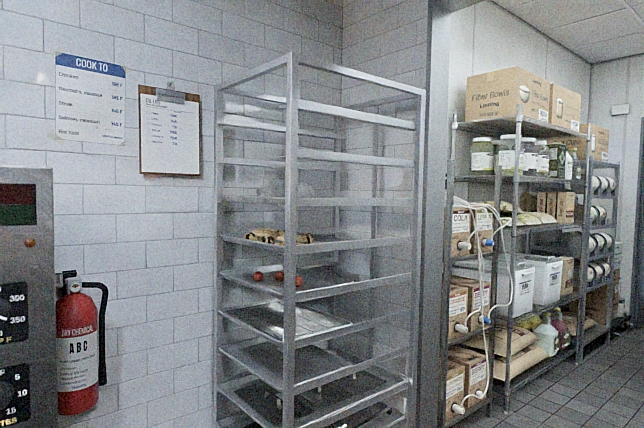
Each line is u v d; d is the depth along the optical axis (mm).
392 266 1864
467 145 2891
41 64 1286
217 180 1610
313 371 1484
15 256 679
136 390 1527
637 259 4135
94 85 1382
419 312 1747
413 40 1745
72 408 1263
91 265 1408
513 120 2556
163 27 1518
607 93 4248
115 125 1431
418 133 1628
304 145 1967
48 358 716
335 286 1405
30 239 689
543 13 3179
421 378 1752
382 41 1878
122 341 1486
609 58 4178
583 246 3171
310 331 1410
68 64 1332
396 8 1811
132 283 1497
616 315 4014
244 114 1752
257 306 1706
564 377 3000
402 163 1598
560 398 2688
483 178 2939
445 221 2103
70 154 1350
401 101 1802
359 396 1613
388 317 1595
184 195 1603
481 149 2625
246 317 1597
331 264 1978
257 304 1739
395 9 1816
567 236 3557
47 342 714
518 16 3241
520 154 2478
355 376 1765
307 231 1910
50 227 708
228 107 1703
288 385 1266
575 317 3602
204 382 1701
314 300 2062
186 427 1661
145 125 1476
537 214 2894
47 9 1288
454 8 1699
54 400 726
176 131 1549
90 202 1395
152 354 1558
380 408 1813
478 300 2311
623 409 2560
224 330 1747
